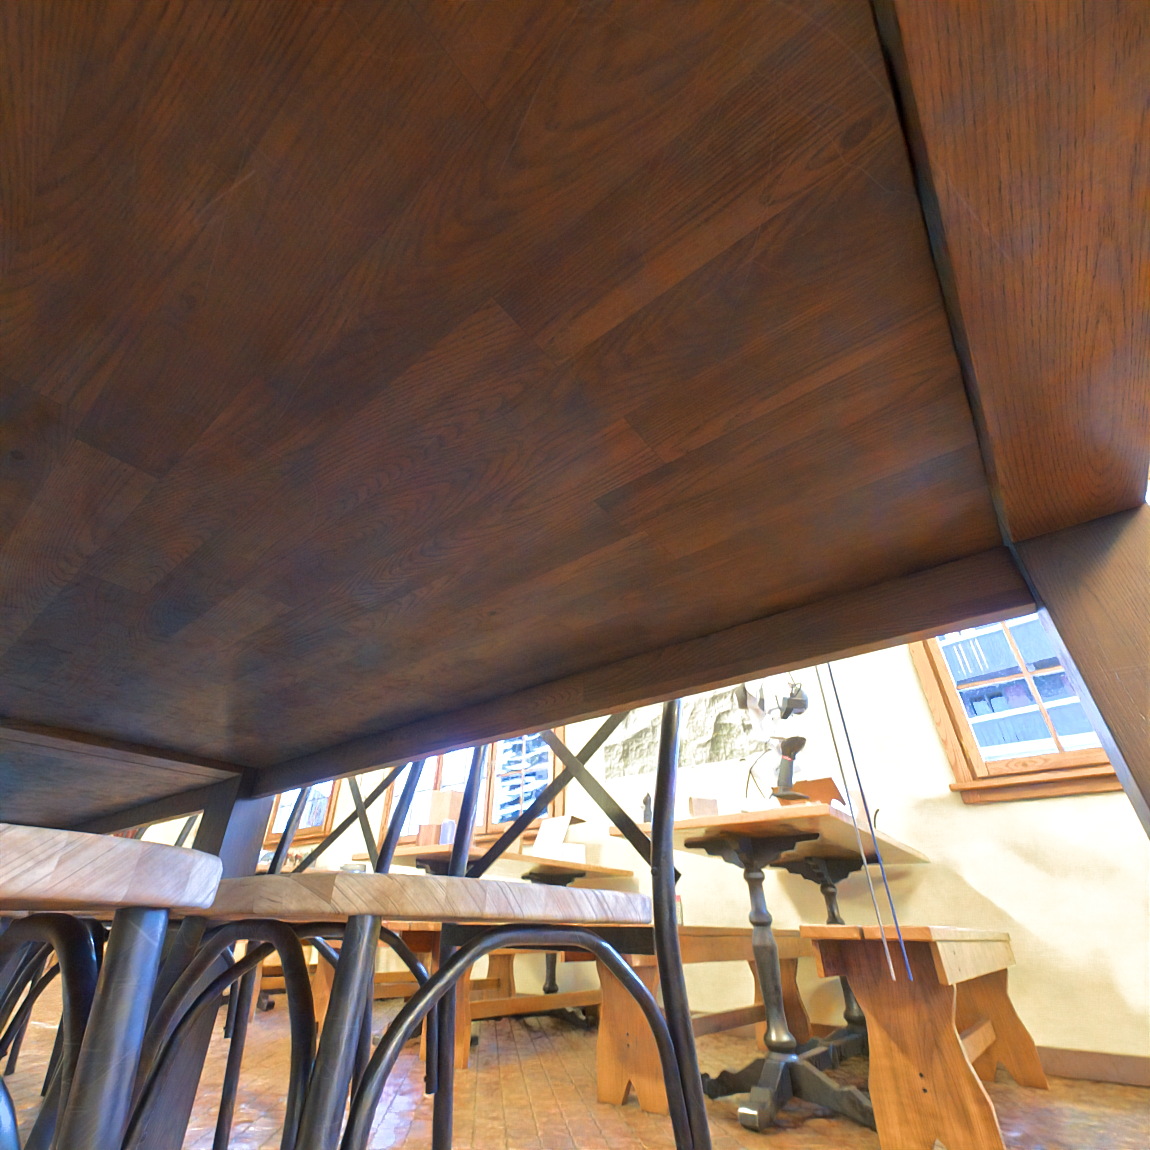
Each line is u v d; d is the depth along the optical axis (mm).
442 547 526
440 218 282
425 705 900
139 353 352
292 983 400
